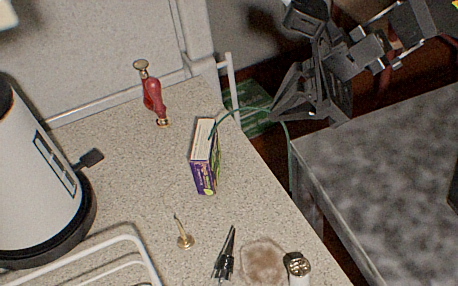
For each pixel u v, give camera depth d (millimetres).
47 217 694
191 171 819
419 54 2405
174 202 785
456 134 793
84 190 787
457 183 728
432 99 839
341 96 640
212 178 764
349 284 697
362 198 730
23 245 703
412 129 802
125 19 853
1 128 595
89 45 855
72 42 837
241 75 2125
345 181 748
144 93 868
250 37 2030
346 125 812
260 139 2125
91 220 760
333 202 728
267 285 700
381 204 723
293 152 801
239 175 811
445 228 697
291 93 662
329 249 1816
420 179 746
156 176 816
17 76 833
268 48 2110
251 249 733
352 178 751
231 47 2021
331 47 617
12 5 753
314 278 704
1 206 646
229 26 1949
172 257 730
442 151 775
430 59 2379
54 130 883
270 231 750
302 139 798
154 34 897
